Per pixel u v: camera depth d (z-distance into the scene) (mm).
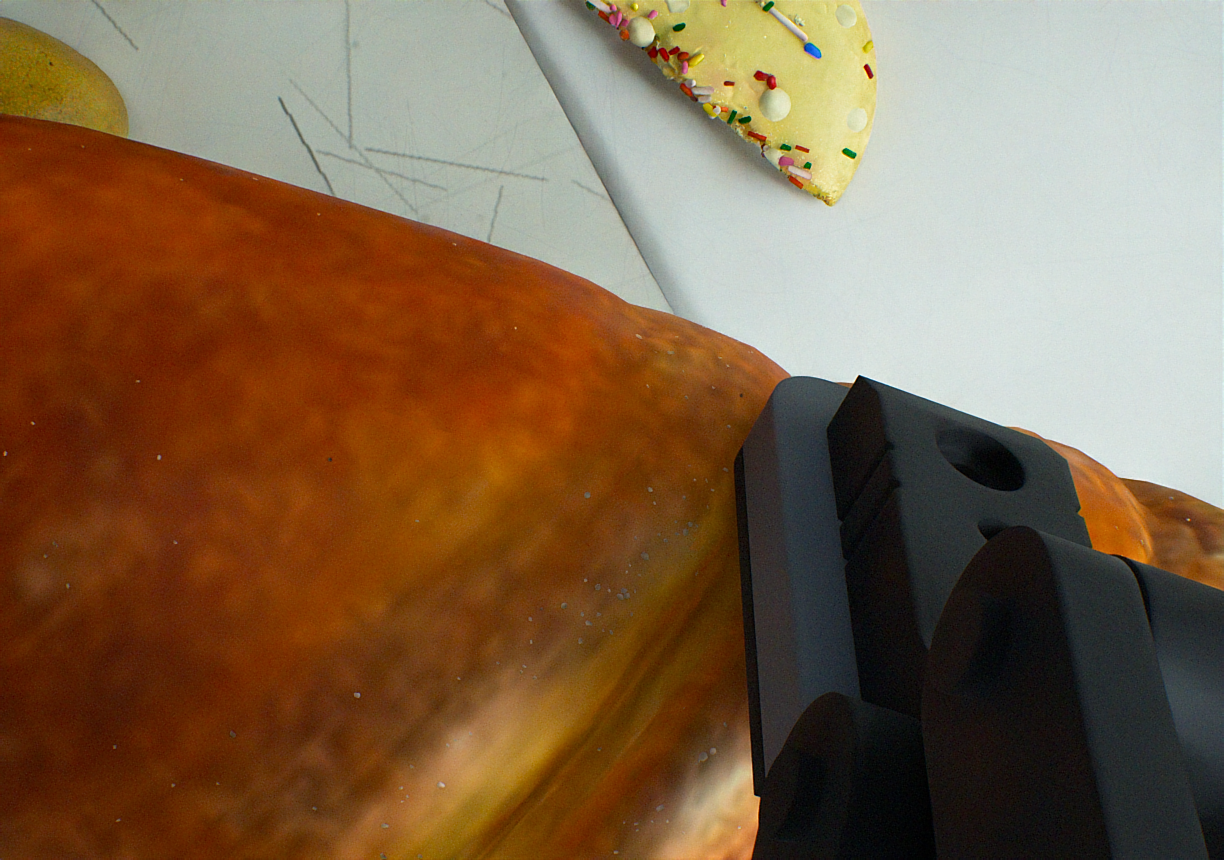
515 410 138
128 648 130
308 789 130
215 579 130
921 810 102
